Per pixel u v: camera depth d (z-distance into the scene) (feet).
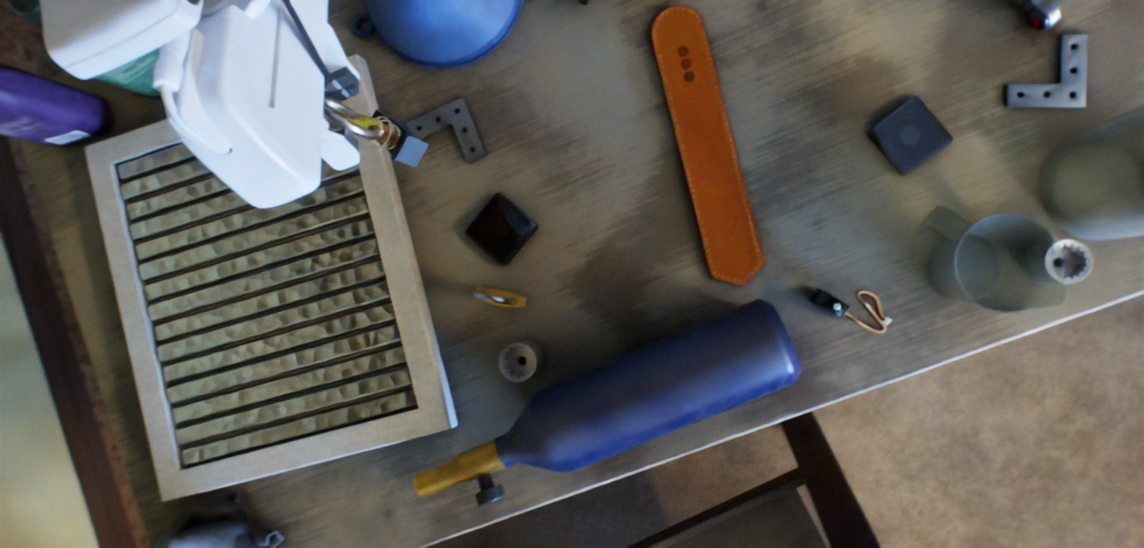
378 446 2.310
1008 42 2.113
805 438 4.270
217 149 1.174
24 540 3.610
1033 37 2.103
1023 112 2.101
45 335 4.138
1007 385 4.508
